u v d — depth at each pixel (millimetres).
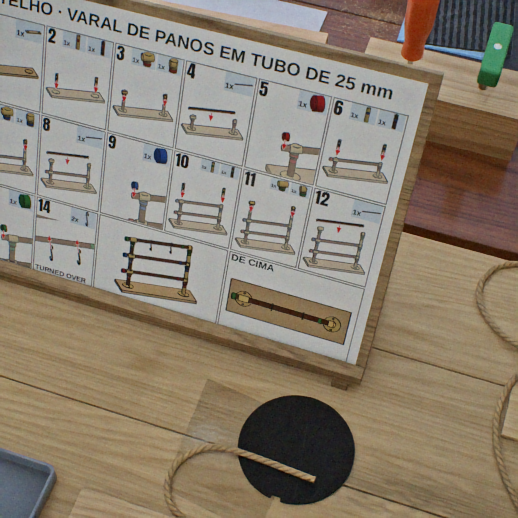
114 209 975
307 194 909
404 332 1022
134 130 930
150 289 1006
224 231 951
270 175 911
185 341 1016
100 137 943
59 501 924
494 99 1104
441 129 1140
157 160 937
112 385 989
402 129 855
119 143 940
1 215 1017
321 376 995
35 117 954
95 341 1016
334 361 970
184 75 890
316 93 863
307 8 1279
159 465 943
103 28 892
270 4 1282
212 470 941
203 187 936
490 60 1047
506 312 1036
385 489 931
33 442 956
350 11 1280
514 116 1091
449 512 919
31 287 1033
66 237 1006
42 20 906
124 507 898
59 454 949
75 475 938
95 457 948
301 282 952
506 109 1096
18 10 908
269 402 975
